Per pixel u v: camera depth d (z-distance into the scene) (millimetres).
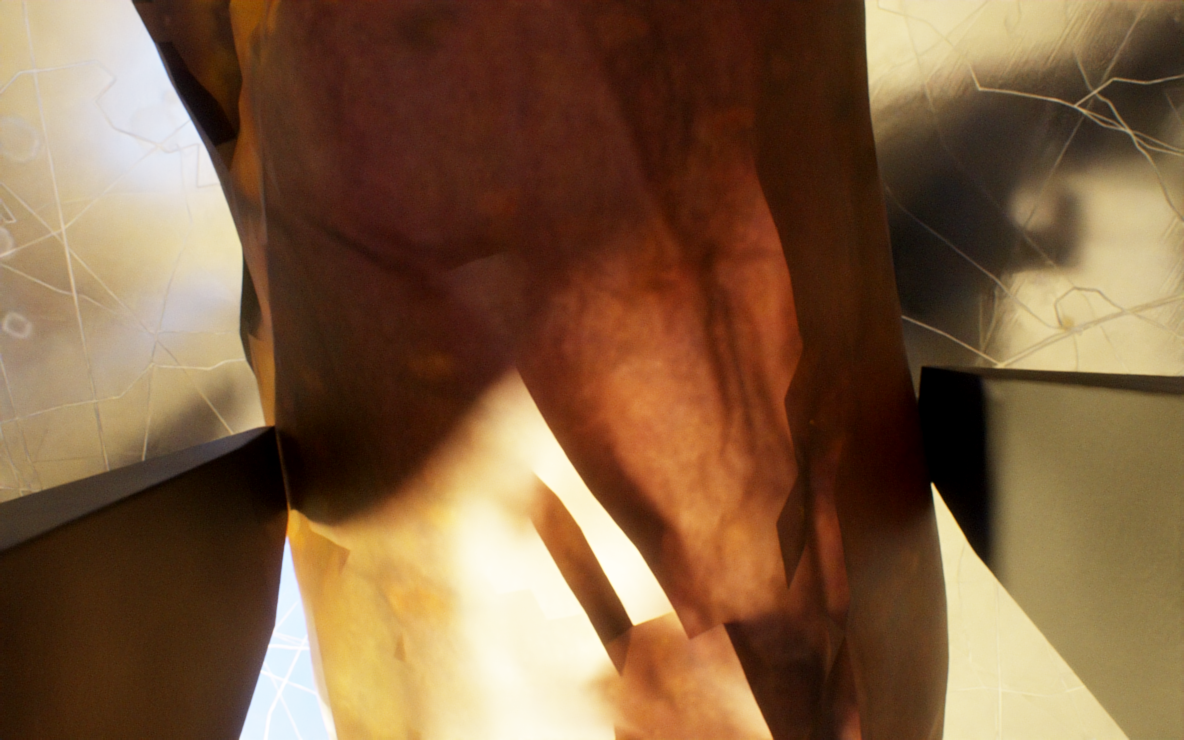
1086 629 92
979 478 104
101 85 133
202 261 139
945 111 130
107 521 69
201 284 140
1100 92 128
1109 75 128
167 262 140
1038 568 97
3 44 133
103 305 142
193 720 82
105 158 136
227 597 89
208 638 85
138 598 73
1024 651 150
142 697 73
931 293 136
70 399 146
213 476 87
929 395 114
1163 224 132
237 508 92
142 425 146
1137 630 86
